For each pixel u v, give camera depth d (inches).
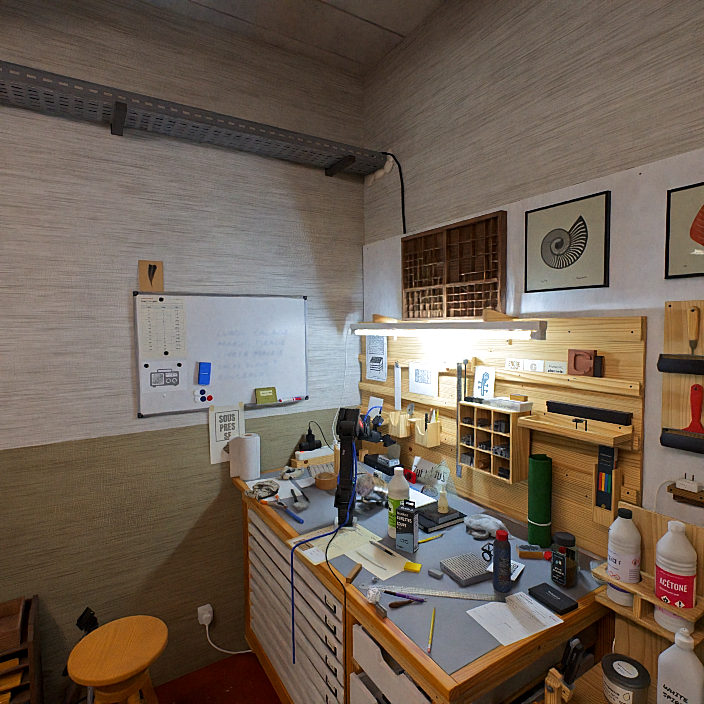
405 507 61.80
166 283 83.78
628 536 46.21
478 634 44.54
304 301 98.75
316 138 88.77
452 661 41.02
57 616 76.69
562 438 62.97
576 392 60.93
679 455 51.40
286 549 71.49
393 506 64.35
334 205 102.30
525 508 68.75
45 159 73.08
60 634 77.04
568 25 61.59
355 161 92.77
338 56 96.95
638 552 46.38
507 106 70.69
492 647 42.74
